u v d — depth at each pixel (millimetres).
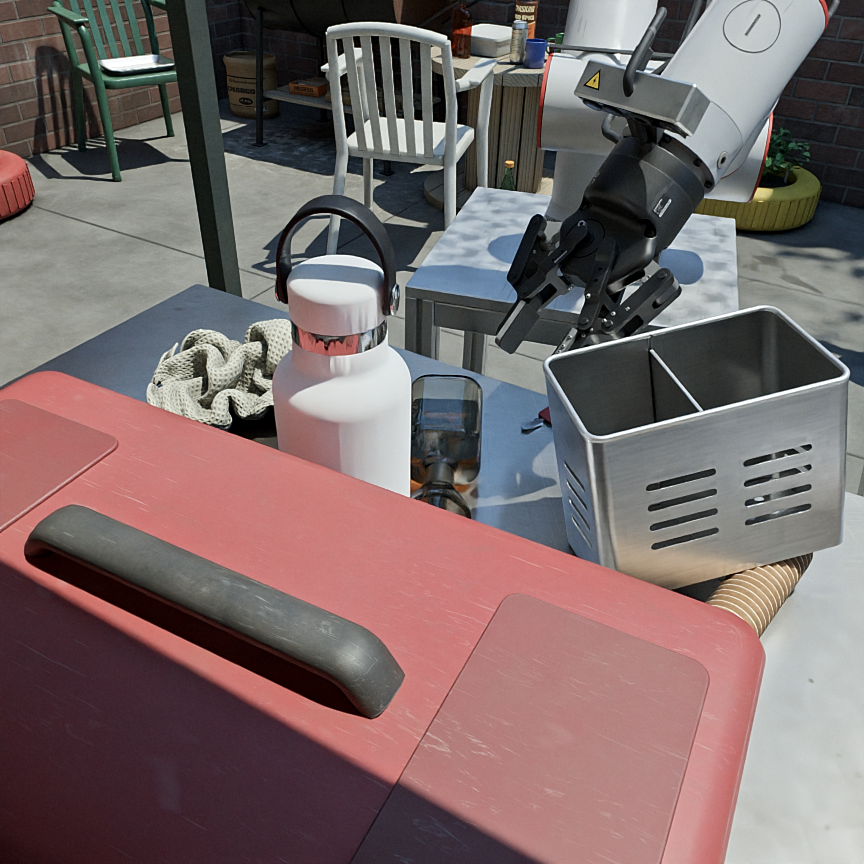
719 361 567
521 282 612
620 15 666
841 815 430
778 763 454
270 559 325
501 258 1111
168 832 235
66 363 776
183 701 270
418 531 341
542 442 694
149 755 254
